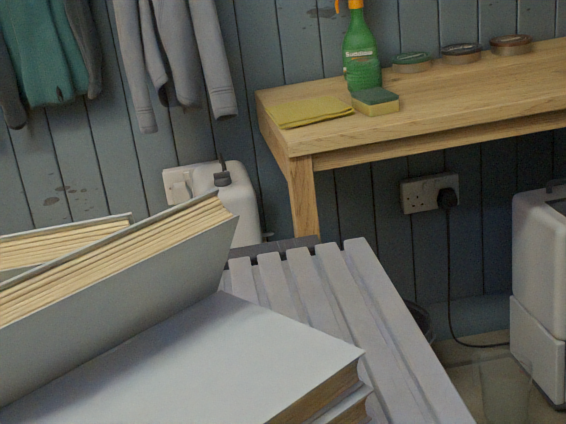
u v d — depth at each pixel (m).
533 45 1.738
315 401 0.474
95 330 0.512
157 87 1.473
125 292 0.504
